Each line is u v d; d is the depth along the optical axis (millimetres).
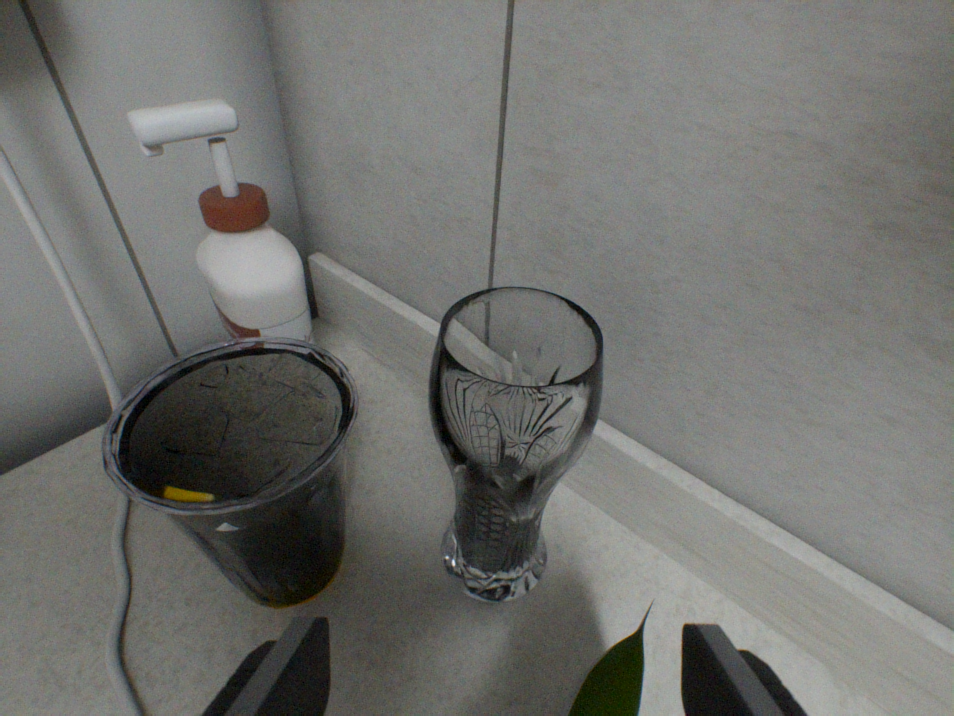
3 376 330
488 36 243
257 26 345
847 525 242
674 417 278
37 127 287
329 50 318
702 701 110
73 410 373
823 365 215
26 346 332
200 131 256
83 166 310
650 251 241
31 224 271
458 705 254
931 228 171
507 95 252
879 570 242
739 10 177
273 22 340
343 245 413
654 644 279
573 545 319
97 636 269
